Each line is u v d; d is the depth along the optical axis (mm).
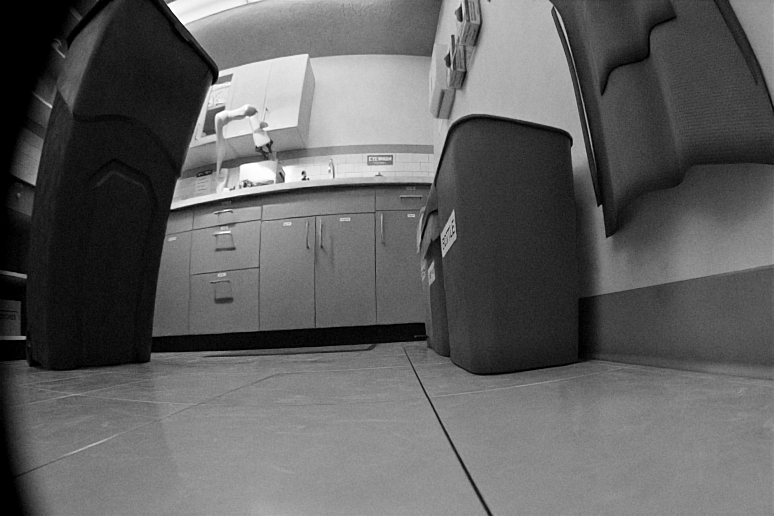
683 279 319
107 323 539
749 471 85
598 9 325
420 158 2437
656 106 299
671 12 213
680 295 322
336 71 2285
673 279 337
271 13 1615
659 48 243
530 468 145
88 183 401
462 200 456
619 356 446
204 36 1506
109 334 549
